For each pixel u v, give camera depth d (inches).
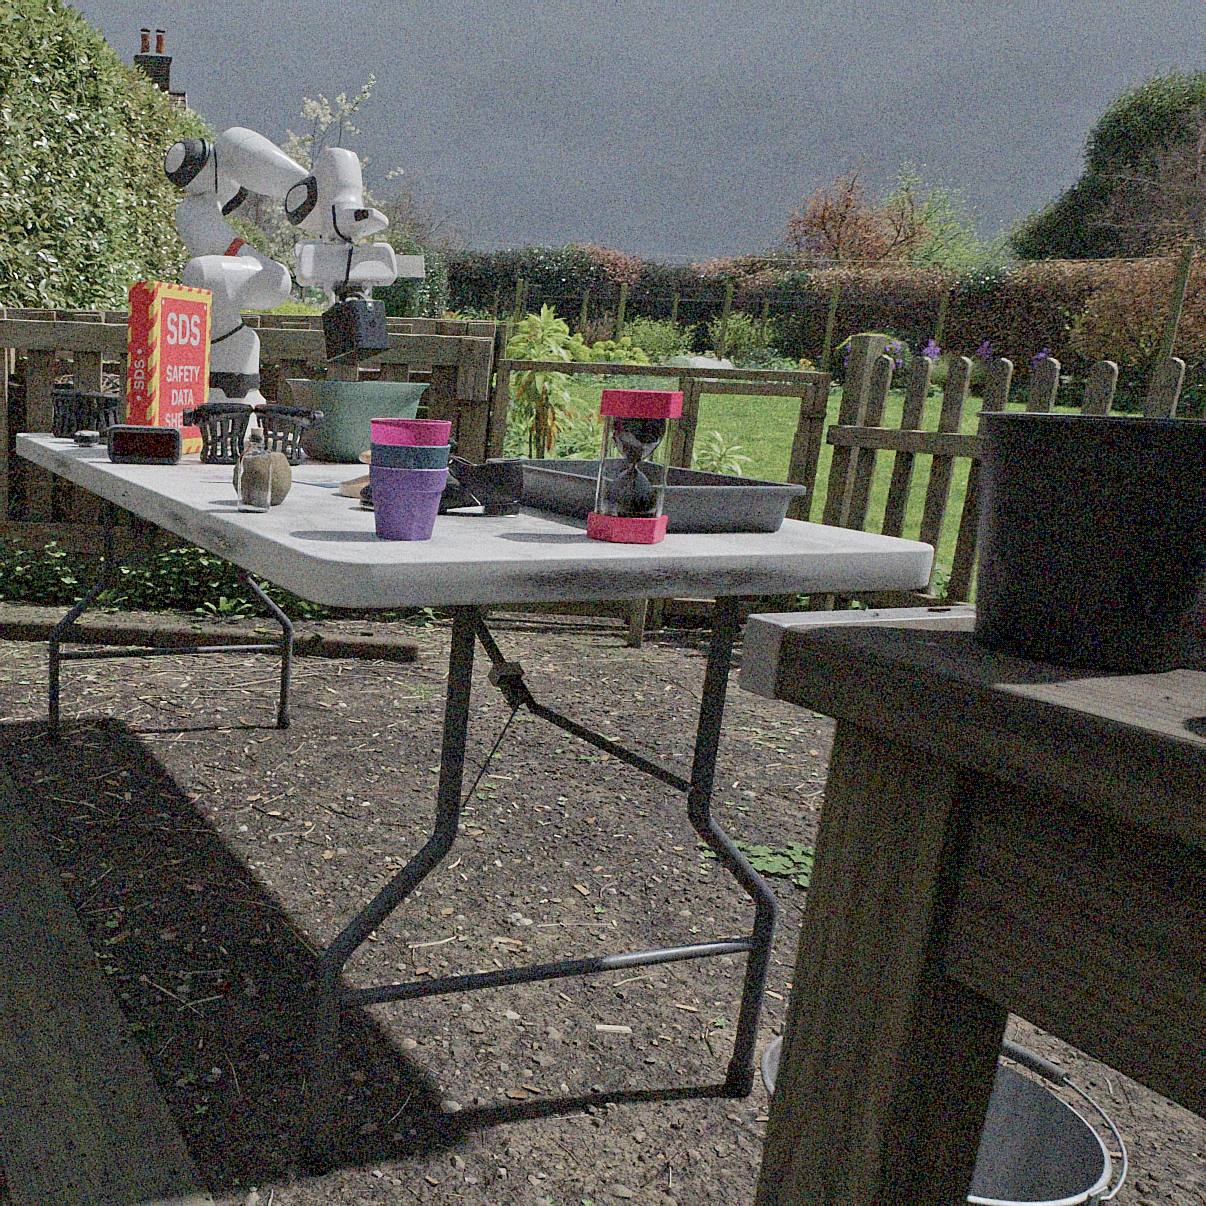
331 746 115.87
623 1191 53.83
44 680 136.37
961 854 21.29
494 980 55.12
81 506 180.86
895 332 863.54
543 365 166.58
